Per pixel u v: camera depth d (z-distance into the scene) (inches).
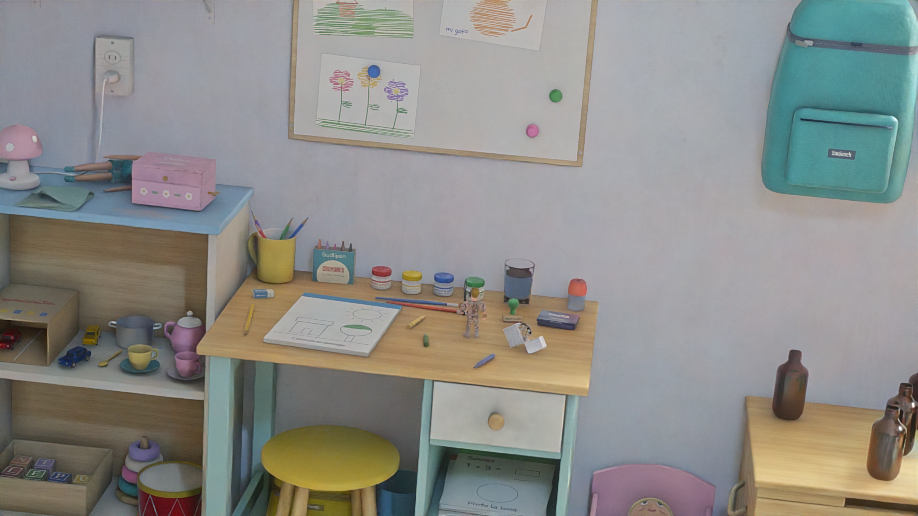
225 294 135.36
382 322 130.89
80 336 144.07
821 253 136.88
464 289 130.02
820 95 126.18
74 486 140.71
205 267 142.76
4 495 141.61
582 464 144.78
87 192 133.86
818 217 136.02
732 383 141.05
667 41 133.21
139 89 139.34
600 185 137.29
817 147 126.47
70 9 137.98
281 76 137.63
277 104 138.37
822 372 139.87
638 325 140.48
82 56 139.05
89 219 130.86
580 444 144.25
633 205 137.48
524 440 124.32
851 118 125.38
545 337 131.26
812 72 125.66
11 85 140.50
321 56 136.21
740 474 140.70
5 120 141.48
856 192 128.91
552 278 140.12
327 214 140.70
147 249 142.87
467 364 124.95
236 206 135.09
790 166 127.48
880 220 135.52
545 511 129.86
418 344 128.05
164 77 138.79
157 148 140.68
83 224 142.86
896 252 136.14
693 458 143.45
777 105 127.49
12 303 139.77
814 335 139.00
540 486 133.81
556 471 138.39
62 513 141.58
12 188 135.01
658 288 139.33
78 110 140.48
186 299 143.82
